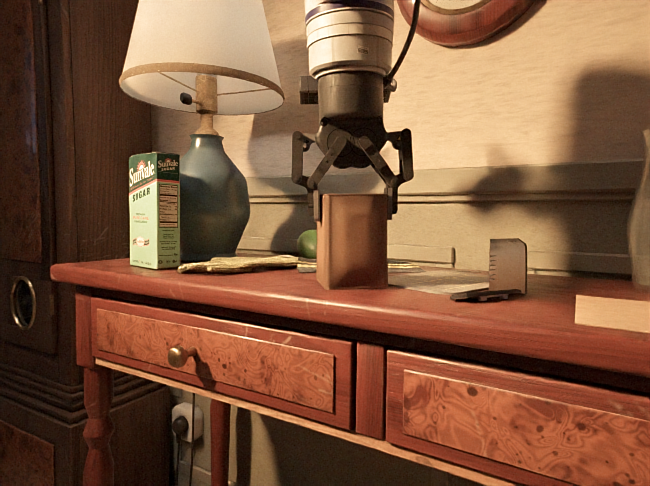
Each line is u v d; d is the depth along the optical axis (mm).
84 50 968
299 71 910
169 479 1179
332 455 912
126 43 1052
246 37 698
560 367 365
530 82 692
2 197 1060
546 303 442
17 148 1014
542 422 368
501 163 718
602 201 650
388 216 514
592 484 352
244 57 687
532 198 690
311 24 473
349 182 844
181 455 1148
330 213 491
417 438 428
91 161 989
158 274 610
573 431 357
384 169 505
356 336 462
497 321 366
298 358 493
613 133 640
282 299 476
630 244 636
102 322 679
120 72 1041
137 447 1057
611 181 631
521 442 377
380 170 502
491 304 431
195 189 723
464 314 384
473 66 734
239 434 1044
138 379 1101
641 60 621
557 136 676
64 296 975
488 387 389
